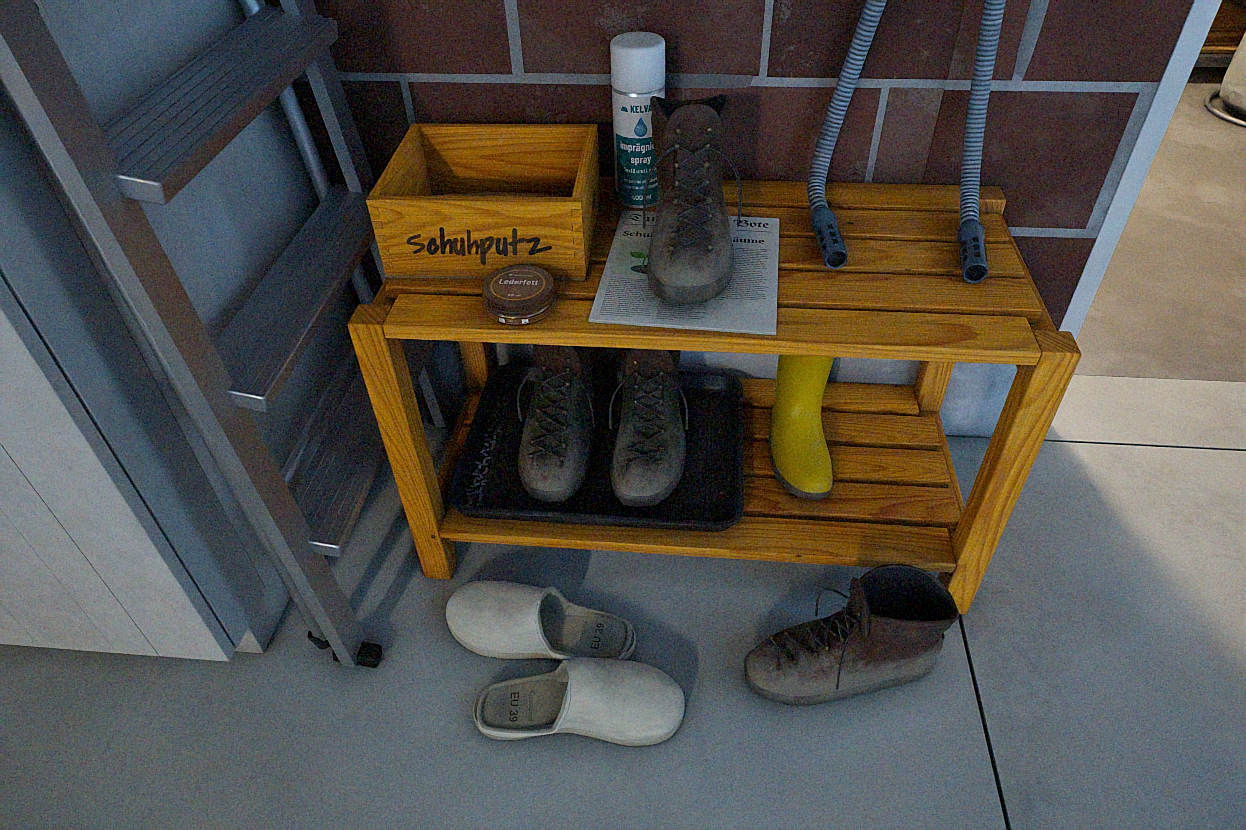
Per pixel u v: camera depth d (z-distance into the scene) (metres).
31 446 0.779
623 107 0.990
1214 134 2.235
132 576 0.915
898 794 0.968
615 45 0.953
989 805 0.956
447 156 1.060
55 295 0.720
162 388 0.869
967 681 1.071
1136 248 1.825
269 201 1.063
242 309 0.911
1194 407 1.443
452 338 0.899
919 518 1.132
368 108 1.114
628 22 1.007
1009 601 1.159
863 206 1.069
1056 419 1.429
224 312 0.975
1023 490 1.311
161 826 0.960
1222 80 2.507
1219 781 0.970
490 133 1.036
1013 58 0.992
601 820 0.954
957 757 0.998
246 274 1.018
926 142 1.071
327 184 1.111
